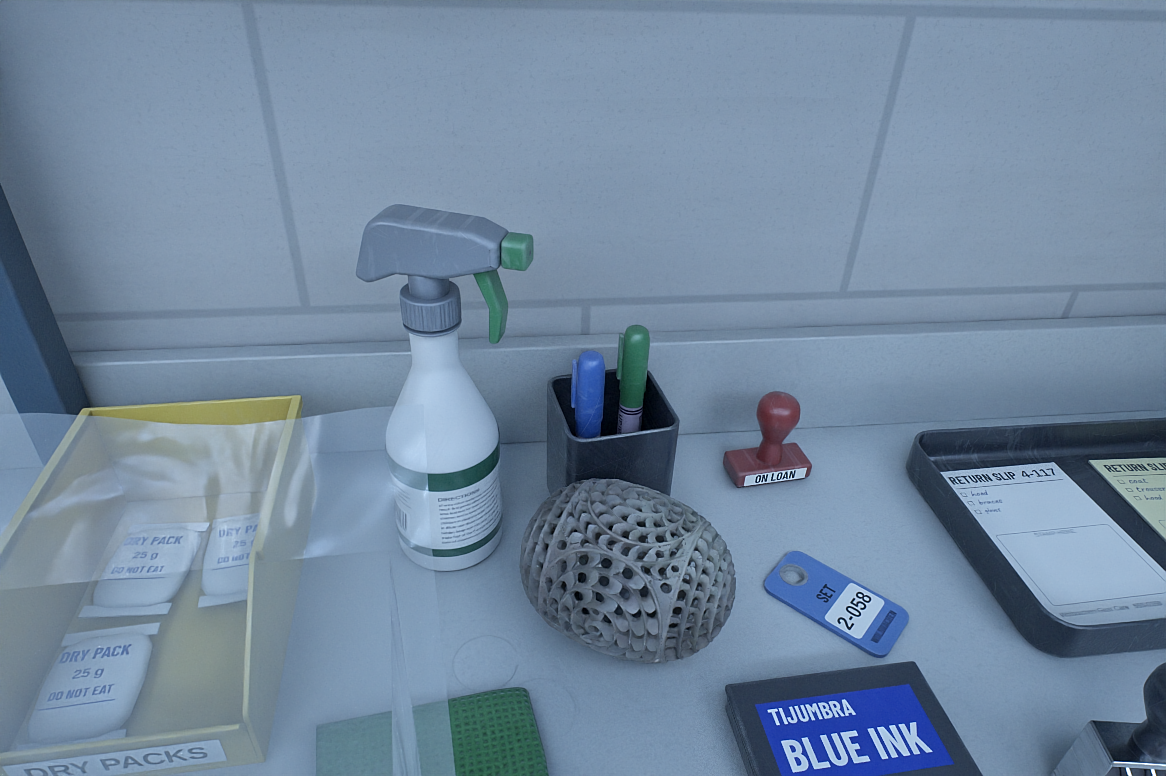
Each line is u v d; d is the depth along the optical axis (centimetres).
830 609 48.4
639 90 49.4
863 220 56.7
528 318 57.7
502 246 38.9
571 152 51.1
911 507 57.1
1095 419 67.4
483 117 49.1
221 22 44.2
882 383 62.9
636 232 54.9
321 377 55.8
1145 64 52.7
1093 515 56.1
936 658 46.1
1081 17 50.4
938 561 52.6
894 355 61.4
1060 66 52.0
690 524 42.2
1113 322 63.4
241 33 44.6
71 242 50.2
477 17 45.8
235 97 46.5
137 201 49.2
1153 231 60.6
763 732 39.7
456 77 47.5
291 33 45.0
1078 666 46.0
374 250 40.1
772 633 47.2
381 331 56.8
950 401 65.0
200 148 47.9
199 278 52.7
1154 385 67.0
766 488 58.2
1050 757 41.1
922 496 58.1
